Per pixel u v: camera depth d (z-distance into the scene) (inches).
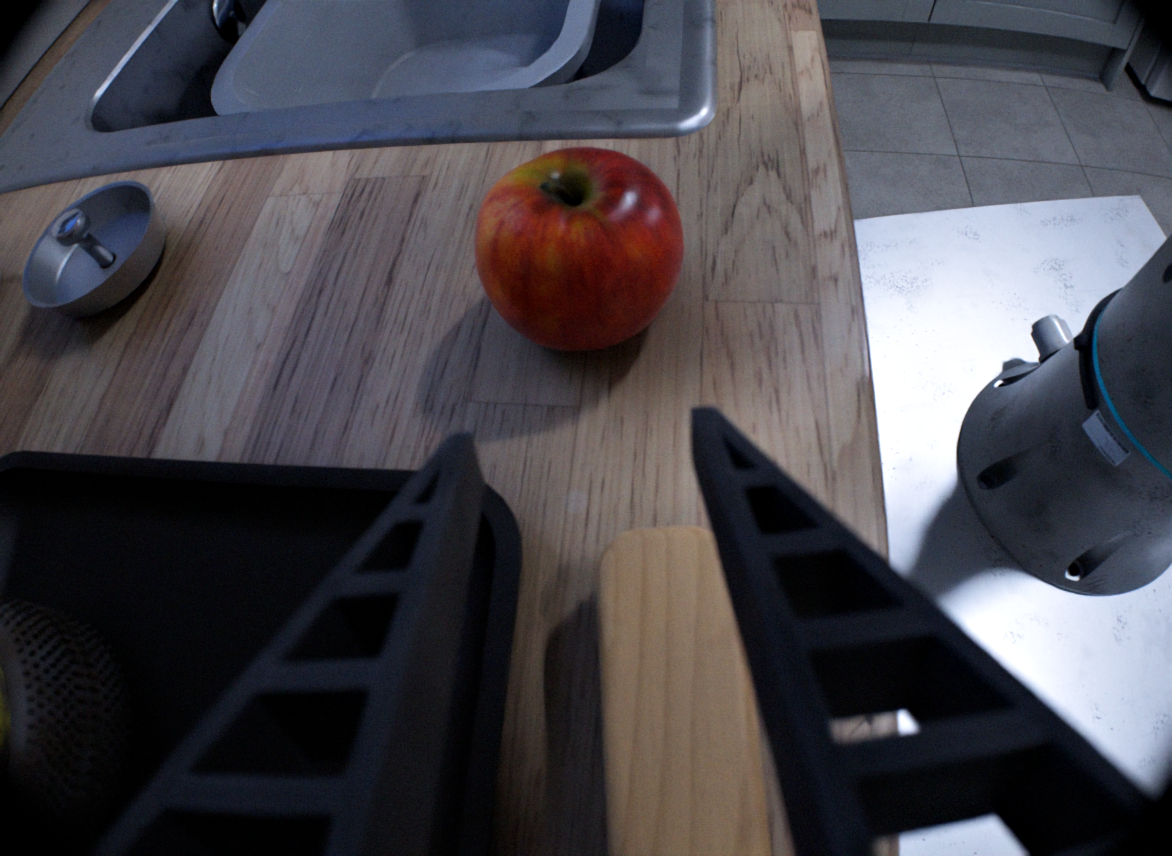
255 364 9.27
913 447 14.78
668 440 7.87
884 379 15.69
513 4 22.35
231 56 16.72
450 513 3.21
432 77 22.82
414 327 9.19
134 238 10.65
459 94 11.50
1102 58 57.41
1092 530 11.45
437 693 2.66
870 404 7.76
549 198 6.87
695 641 5.50
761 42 11.34
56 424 9.31
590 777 6.26
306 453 8.44
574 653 6.86
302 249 10.26
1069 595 12.74
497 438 8.19
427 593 2.71
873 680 2.34
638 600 5.72
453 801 6.21
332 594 2.73
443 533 3.05
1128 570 11.91
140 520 8.22
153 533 8.11
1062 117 57.21
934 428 14.93
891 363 15.87
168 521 8.15
